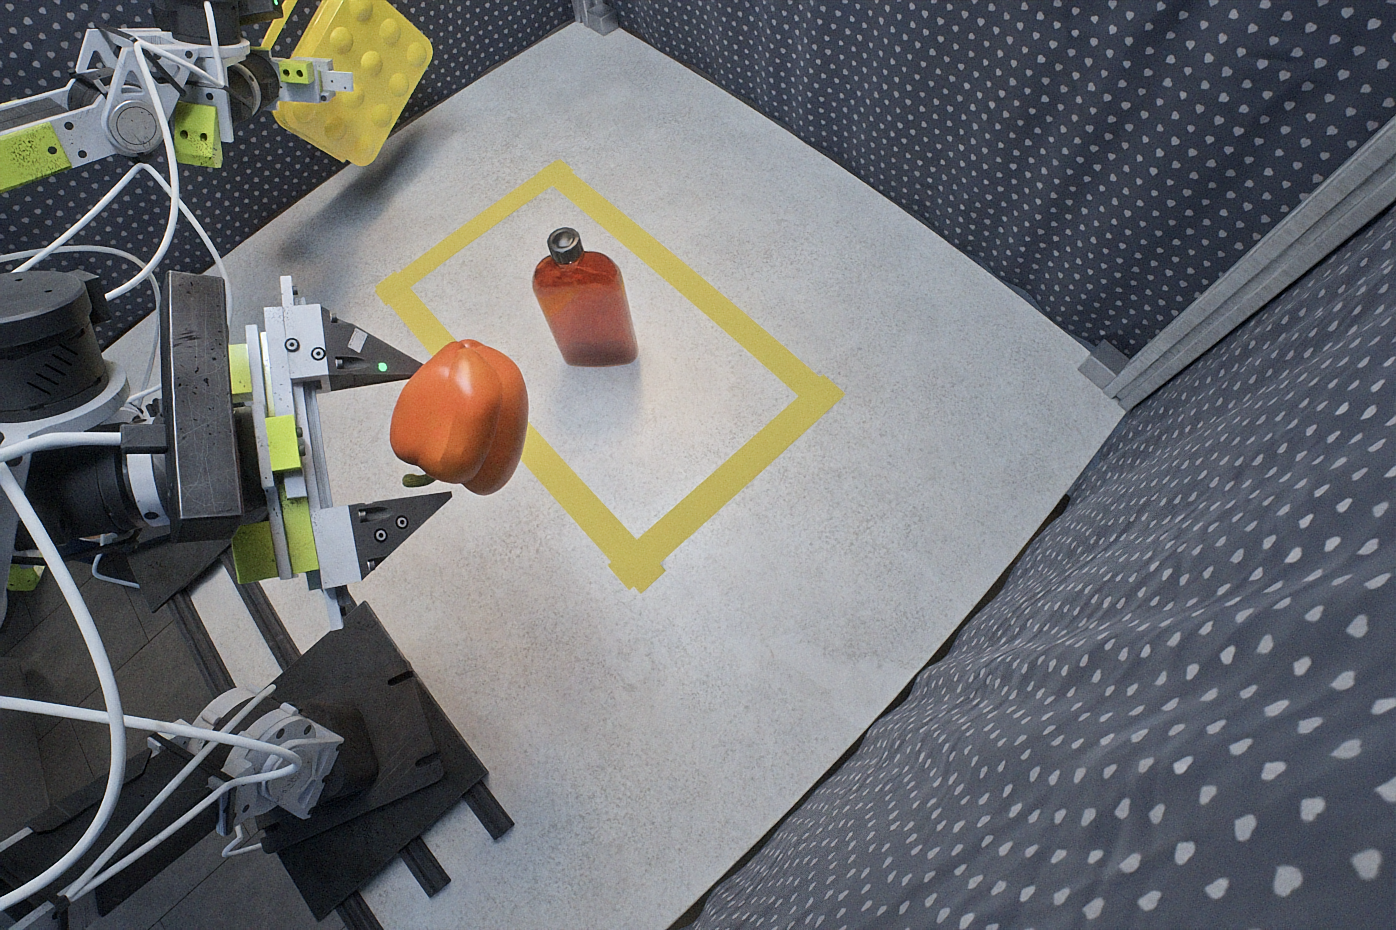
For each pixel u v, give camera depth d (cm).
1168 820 17.0
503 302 81.9
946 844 28.2
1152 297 63.8
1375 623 15.5
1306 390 31.1
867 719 60.4
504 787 59.6
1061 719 28.8
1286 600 19.8
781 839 52.9
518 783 59.7
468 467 35.8
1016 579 61.8
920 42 64.1
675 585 66.8
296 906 122.1
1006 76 59.4
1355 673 15.3
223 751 42.1
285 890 123.5
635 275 82.3
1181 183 52.6
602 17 99.9
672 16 92.6
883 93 73.3
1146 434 56.1
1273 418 32.8
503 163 92.0
